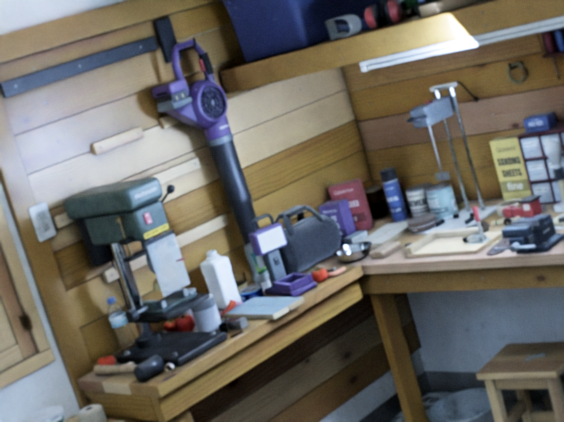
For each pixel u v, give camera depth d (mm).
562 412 3586
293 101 4314
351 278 3803
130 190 3237
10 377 3324
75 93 3571
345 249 4016
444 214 4132
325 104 4448
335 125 4483
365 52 3512
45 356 3421
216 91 3847
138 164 3741
